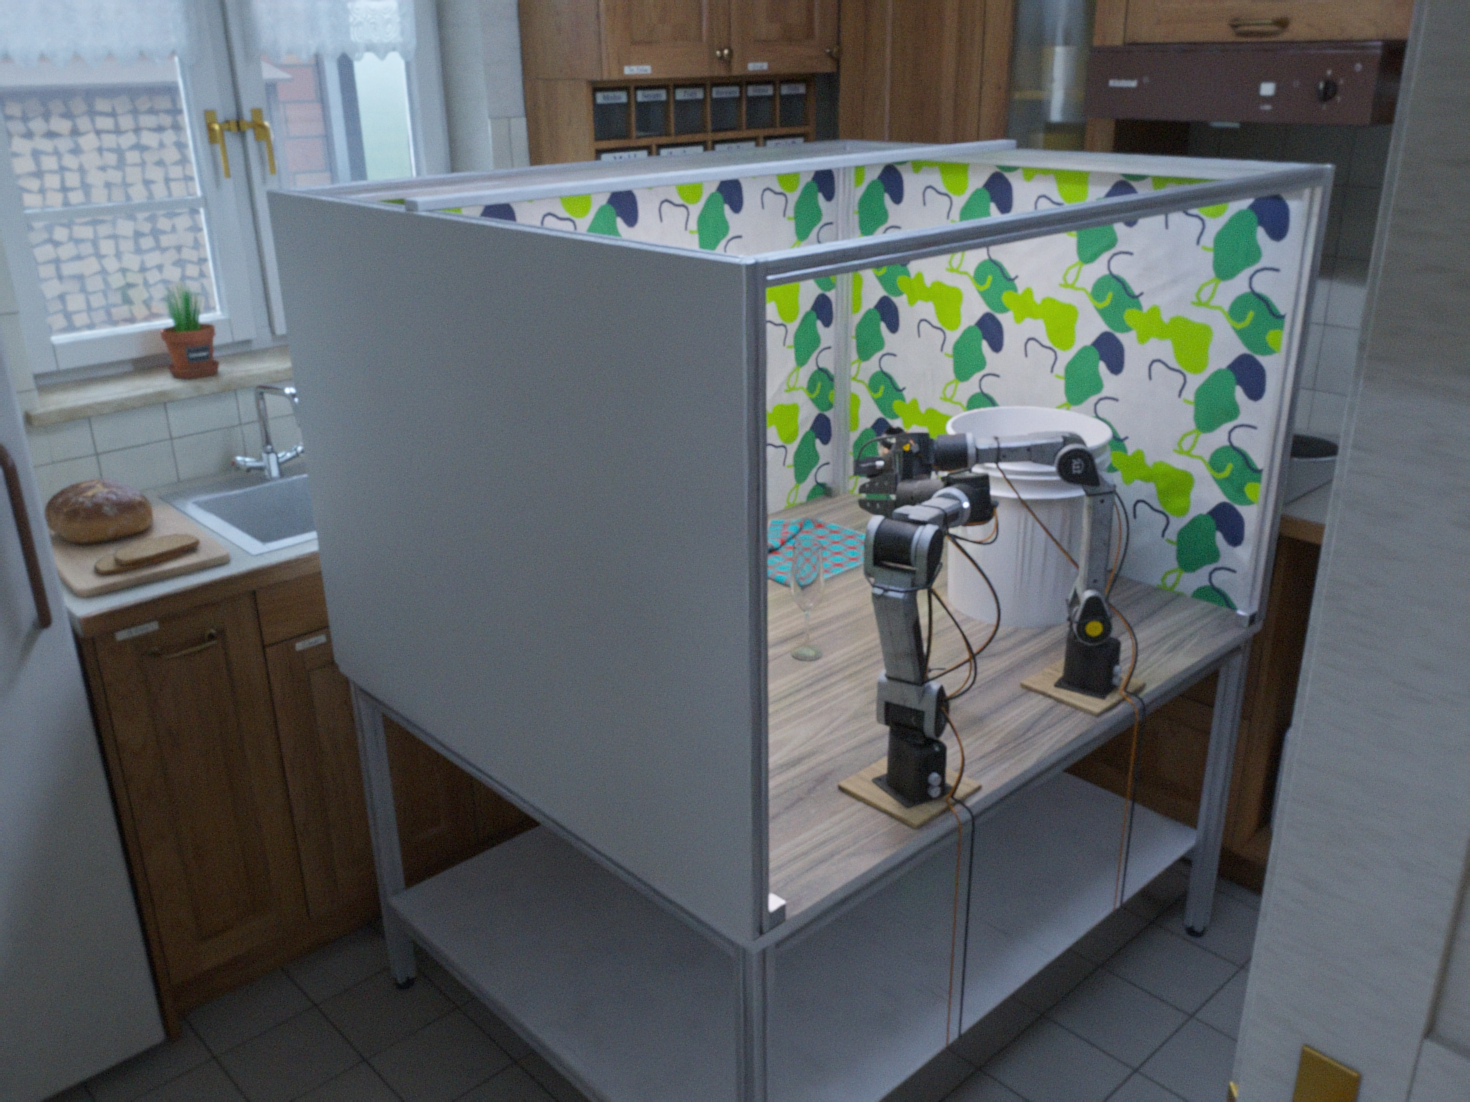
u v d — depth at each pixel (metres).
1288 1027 0.904
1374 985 0.846
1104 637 2.107
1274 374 2.295
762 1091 1.720
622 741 1.672
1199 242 2.332
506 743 1.914
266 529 2.738
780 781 1.926
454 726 2.030
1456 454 0.721
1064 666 2.178
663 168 2.503
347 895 2.643
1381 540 0.765
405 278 1.764
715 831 1.569
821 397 3.044
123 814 2.264
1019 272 2.630
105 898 2.227
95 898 2.215
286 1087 2.345
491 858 2.607
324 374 2.034
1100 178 2.441
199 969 2.451
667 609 1.518
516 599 1.776
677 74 2.973
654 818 1.665
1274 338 2.277
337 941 2.728
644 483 1.485
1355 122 2.307
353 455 2.036
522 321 1.581
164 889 2.357
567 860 2.597
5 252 2.421
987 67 2.993
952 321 2.789
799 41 3.207
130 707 2.221
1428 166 0.692
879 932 2.372
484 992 2.267
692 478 1.417
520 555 1.736
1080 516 2.352
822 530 2.907
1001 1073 2.351
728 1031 2.140
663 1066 2.068
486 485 1.753
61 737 2.101
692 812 1.596
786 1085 2.027
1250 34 2.536
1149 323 2.447
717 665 1.475
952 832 1.875
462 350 1.704
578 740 1.755
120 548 2.285
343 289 1.908
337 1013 2.524
